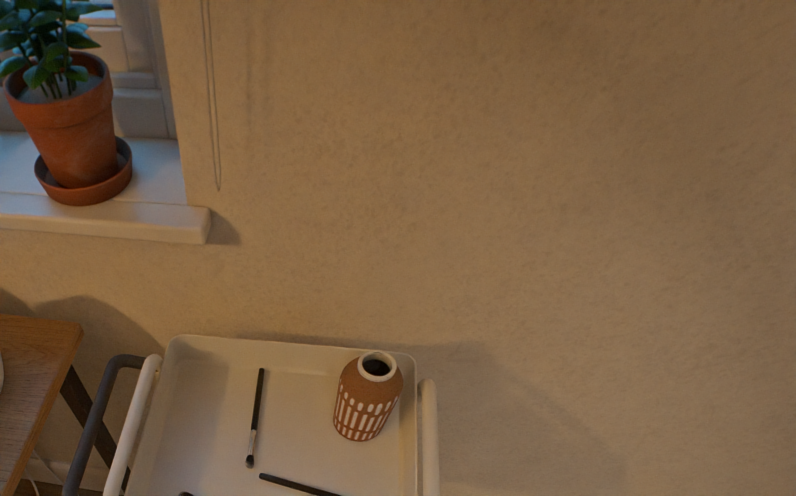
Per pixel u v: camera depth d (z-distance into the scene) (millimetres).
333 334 679
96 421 566
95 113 477
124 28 537
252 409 635
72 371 773
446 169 455
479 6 352
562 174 440
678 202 442
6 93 470
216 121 429
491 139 426
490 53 374
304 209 519
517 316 590
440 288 575
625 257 497
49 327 718
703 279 502
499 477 938
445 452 895
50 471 1330
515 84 388
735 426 686
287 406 634
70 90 478
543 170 440
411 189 478
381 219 512
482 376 696
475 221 494
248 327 700
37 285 708
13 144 618
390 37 377
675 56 355
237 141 470
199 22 392
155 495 586
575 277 528
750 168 408
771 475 769
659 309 543
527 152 429
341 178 482
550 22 352
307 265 583
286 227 543
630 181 434
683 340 574
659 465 803
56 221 547
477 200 475
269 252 577
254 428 611
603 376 650
